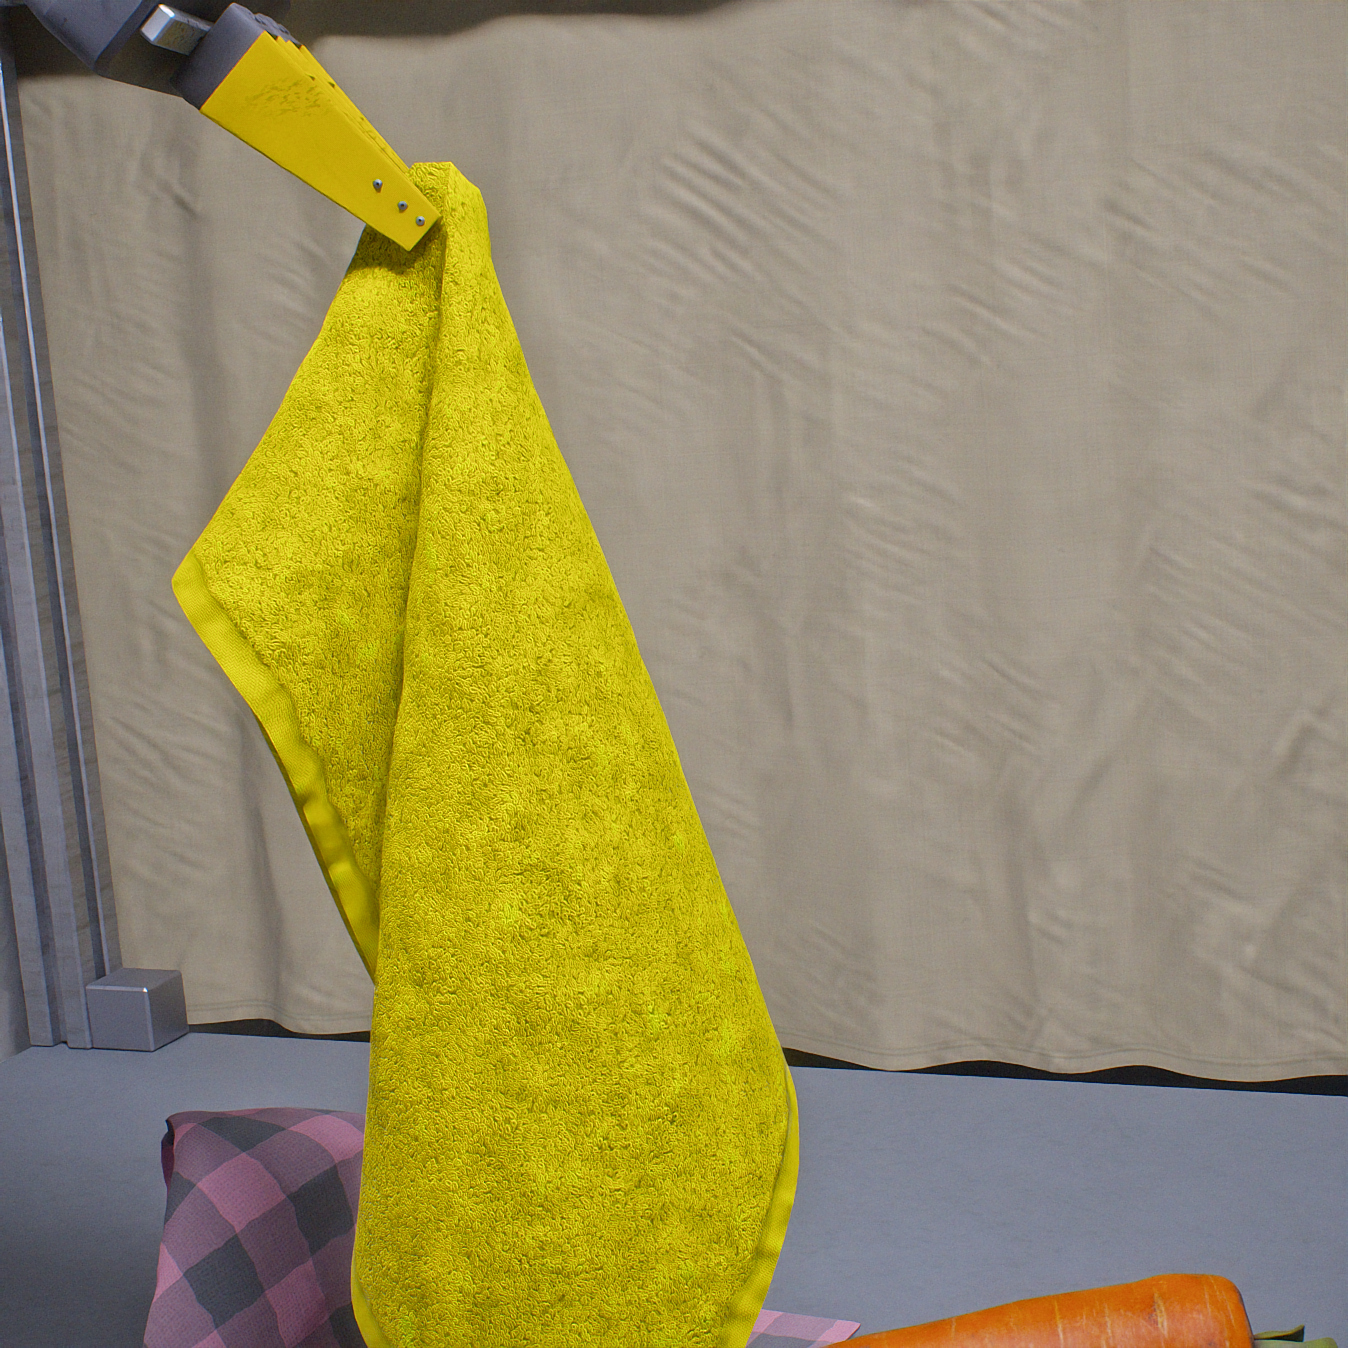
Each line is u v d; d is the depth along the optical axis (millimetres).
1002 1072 1403
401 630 805
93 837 1506
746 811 1390
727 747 1386
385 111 1381
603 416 1363
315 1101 1384
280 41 783
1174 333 1247
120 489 1488
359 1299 822
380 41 1375
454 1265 791
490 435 777
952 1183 1200
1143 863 1313
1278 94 1215
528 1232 786
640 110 1332
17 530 1455
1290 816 1275
